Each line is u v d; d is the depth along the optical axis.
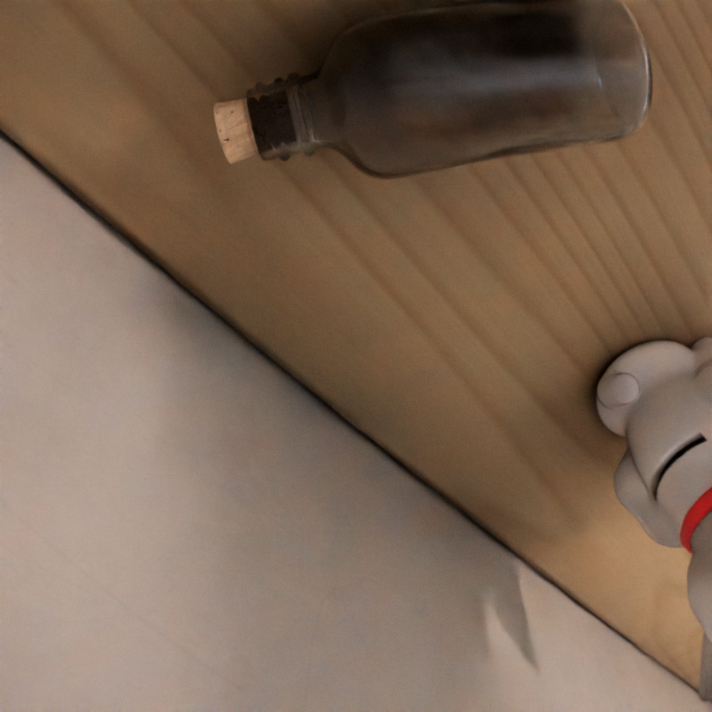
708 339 0.247
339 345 0.229
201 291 0.208
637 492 0.239
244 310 0.215
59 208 0.177
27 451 0.124
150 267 0.204
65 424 0.137
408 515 0.261
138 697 0.111
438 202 0.199
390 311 0.223
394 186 0.194
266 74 0.167
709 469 0.205
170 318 0.198
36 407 0.132
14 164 0.168
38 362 0.140
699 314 0.244
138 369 0.171
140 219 0.189
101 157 0.174
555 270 0.221
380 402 0.249
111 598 0.121
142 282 0.195
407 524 0.256
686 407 0.218
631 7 0.164
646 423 0.227
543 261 0.218
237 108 0.149
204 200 0.188
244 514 0.174
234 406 0.201
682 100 0.185
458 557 0.279
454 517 0.302
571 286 0.227
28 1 0.142
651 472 0.222
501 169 0.195
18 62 0.152
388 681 0.182
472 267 0.216
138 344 0.177
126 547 0.132
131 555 0.132
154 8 0.151
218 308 0.213
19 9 0.143
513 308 0.229
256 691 0.138
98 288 0.174
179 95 0.167
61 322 0.154
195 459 0.170
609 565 0.360
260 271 0.206
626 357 0.244
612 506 0.319
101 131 0.169
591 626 0.397
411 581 0.231
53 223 0.171
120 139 0.172
